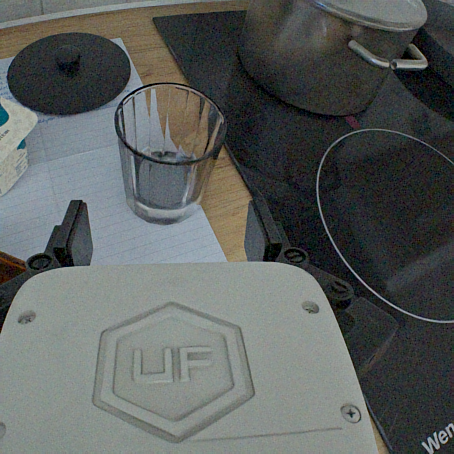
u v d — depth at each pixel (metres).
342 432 0.081
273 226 0.169
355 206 0.334
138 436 0.075
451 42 0.552
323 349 0.101
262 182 0.326
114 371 0.089
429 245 0.331
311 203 0.325
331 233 0.314
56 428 0.075
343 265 0.301
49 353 0.092
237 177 0.330
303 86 0.356
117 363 0.092
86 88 0.329
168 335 0.101
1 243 0.256
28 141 0.304
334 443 0.078
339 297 0.145
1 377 0.085
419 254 0.323
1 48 0.354
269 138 0.353
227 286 0.117
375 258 0.311
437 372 0.271
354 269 0.302
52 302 0.106
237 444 0.076
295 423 0.081
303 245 0.303
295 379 0.092
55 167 0.297
